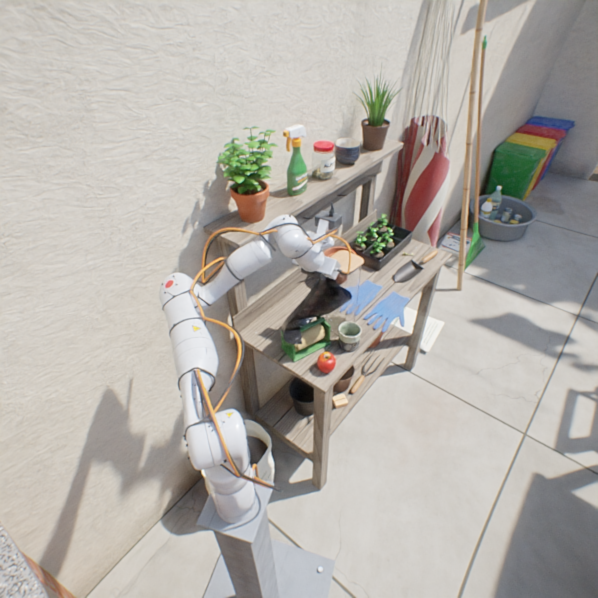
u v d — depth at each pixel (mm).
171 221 1204
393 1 1614
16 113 819
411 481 1948
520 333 2662
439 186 2104
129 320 1234
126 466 1504
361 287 1746
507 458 2032
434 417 2203
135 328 1266
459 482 1944
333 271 1181
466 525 1806
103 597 1642
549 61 3825
